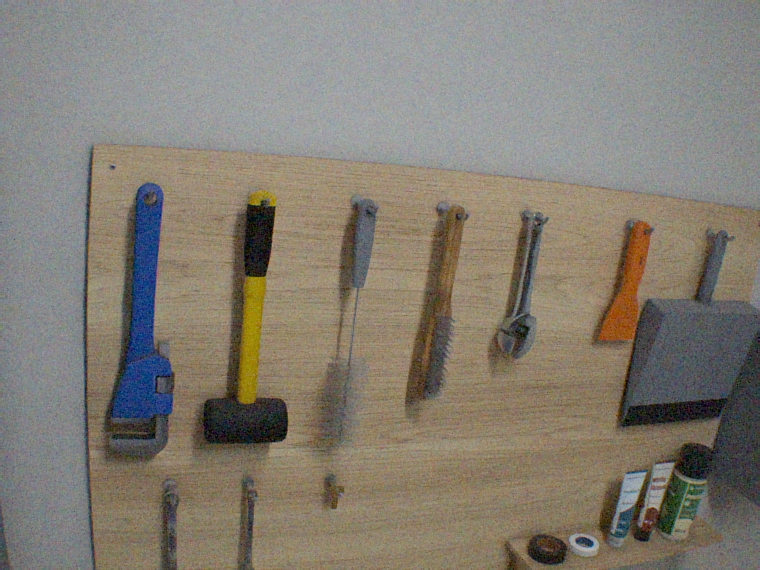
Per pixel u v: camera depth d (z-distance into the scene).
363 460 1.057
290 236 0.921
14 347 0.864
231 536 1.025
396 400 1.044
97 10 0.780
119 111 0.825
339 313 0.974
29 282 0.848
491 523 1.178
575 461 1.197
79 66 0.793
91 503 0.940
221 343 0.934
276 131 0.895
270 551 1.054
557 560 1.139
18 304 0.851
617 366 1.164
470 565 1.193
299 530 1.059
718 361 1.183
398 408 1.049
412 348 1.026
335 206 0.928
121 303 0.875
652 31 1.023
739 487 1.262
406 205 0.959
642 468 1.262
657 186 1.109
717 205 1.138
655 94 1.058
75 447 0.929
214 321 0.922
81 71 0.796
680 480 1.213
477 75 0.957
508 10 0.942
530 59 0.974
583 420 1.174
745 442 1.259
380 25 0.895
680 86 1.069
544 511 1.210
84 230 0.853
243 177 0.879
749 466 1.243
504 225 1.015
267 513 1.032
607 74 1.020
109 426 0.916
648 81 1.047
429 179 0.958
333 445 0.975
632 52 1.023
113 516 0.955
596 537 1.230
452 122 0.966
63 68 0.788
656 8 1.014
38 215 0.829
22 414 0.892
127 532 0.970
